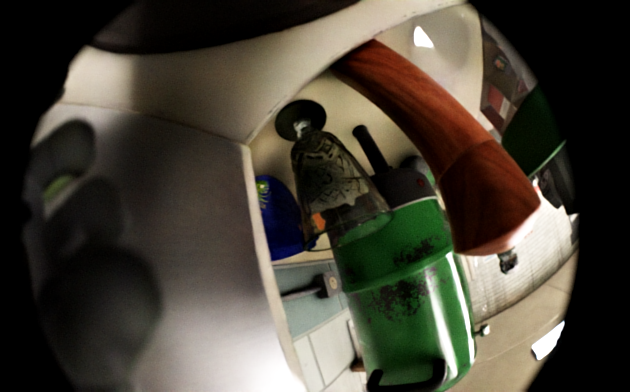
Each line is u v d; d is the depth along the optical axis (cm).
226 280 6.3
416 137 7.7
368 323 17.9
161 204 5.3
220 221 7.2
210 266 6.0
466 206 5.2
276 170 26.3
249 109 9.0
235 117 9.2
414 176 17.9
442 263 14.2
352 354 50.8
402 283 15.4
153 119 5.8
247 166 10.4
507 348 47.3
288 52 5.9
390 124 21.1
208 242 6.4
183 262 5.3
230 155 9.3
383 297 16.5
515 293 94.5
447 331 11.6
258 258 7.9
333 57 6.5
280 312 7.7
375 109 18.2
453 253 14.8
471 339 10.7
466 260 111.8
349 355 49.5
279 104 9.3
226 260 6.6
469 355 9.7
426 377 10.6
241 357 5.0
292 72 7.2
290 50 5.8
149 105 5.6
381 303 16.6
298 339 39.7
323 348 43.5
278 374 5.6
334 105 17.1
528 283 76.8
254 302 6.7
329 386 36.9
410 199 16.8
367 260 18.4
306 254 53.7
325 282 51.1
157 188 5.4
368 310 18.0
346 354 48.7
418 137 7.5
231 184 8.5
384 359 15.0
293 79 7.7
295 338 39.3
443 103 5.3
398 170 18.7
